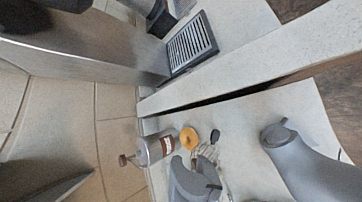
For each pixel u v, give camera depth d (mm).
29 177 194
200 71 233
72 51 194
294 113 190
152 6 421
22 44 136
